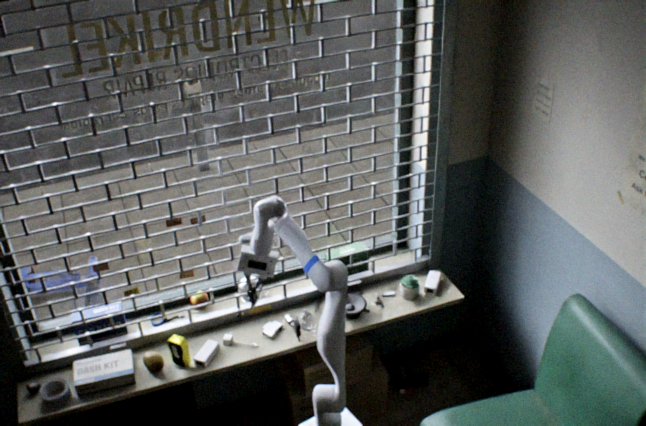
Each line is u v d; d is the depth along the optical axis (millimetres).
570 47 2300
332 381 2955
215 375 3054
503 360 3239
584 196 2415
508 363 3199
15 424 2793
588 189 2386
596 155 2305
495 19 2640
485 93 2803
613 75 2138
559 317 2470
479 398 3212
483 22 2628
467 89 2761
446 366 3393
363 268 3088
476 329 3434
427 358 3444
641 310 2256
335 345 2250
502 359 3246
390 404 3207
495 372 3315
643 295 2232
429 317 3369
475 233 3190
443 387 3281
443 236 3125
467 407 2554
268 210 2308
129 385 2578
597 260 2424
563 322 2447
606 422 2229
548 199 2625
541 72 2484
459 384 3292
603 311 2452
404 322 3321
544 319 2832
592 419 2302
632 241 2229
